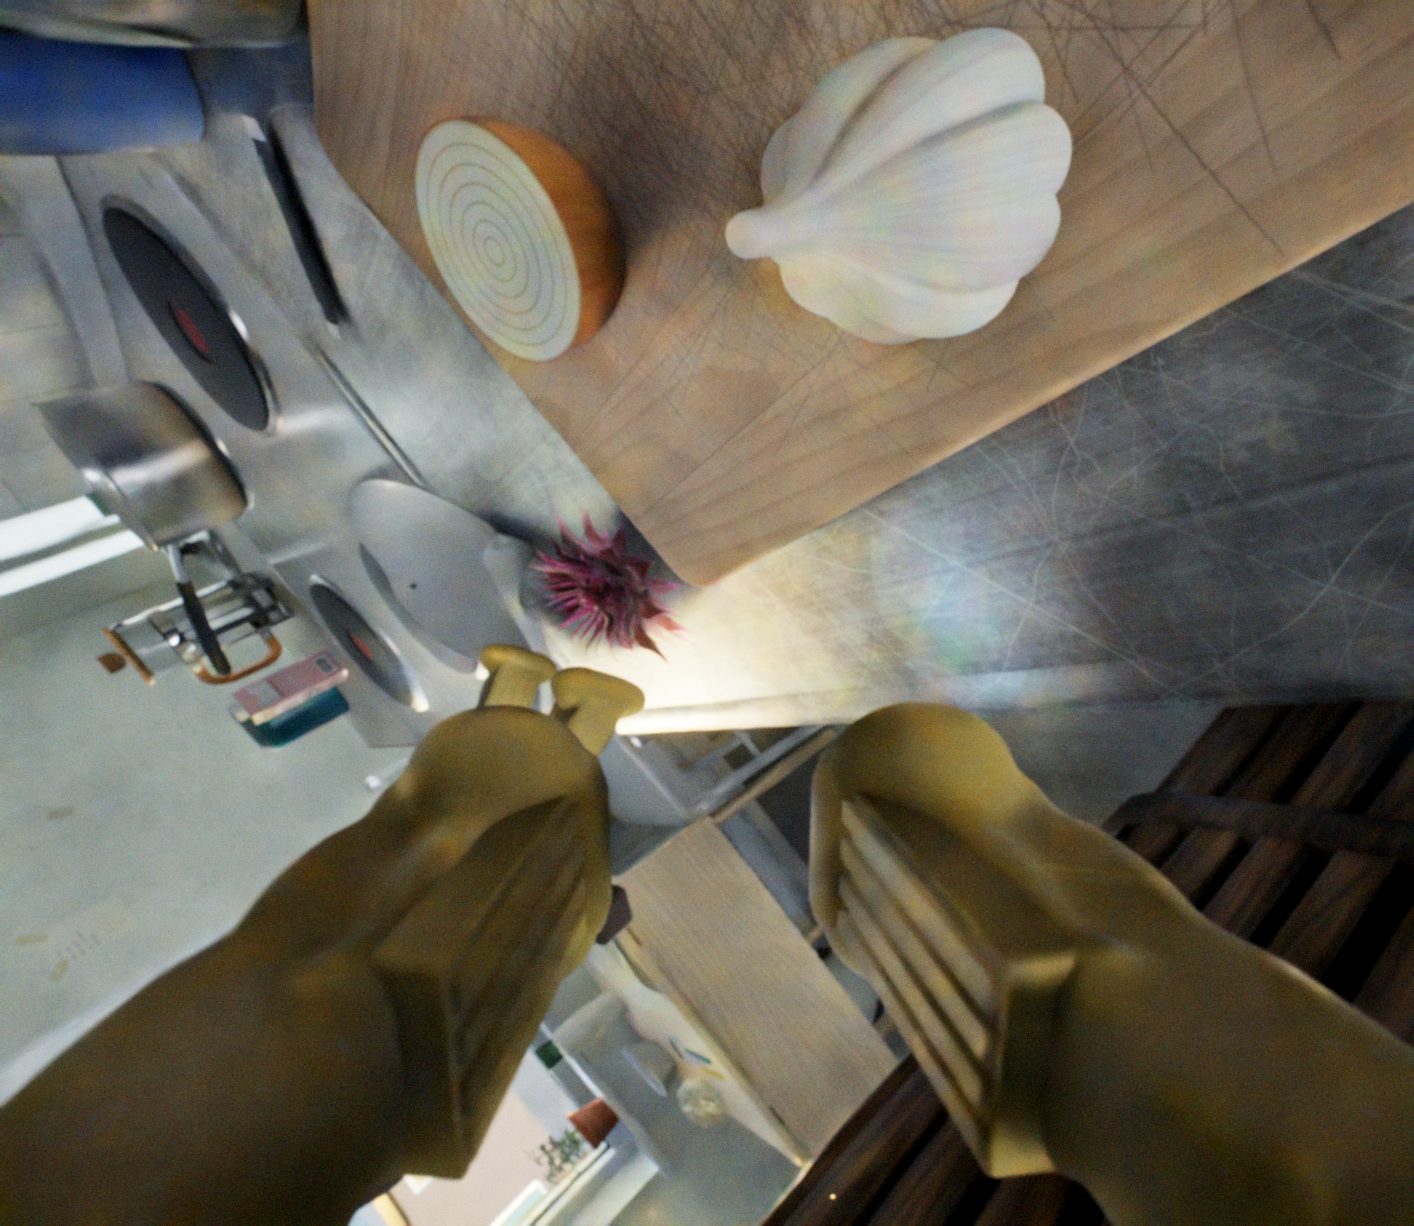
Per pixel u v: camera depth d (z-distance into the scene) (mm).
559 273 218
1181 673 220
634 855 2450
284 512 815
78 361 922
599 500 379
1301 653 196
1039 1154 66
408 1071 63
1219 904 499
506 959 70
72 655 2024
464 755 84
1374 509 169
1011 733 1677
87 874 1960
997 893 69
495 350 324
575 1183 2428
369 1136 60
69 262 708
